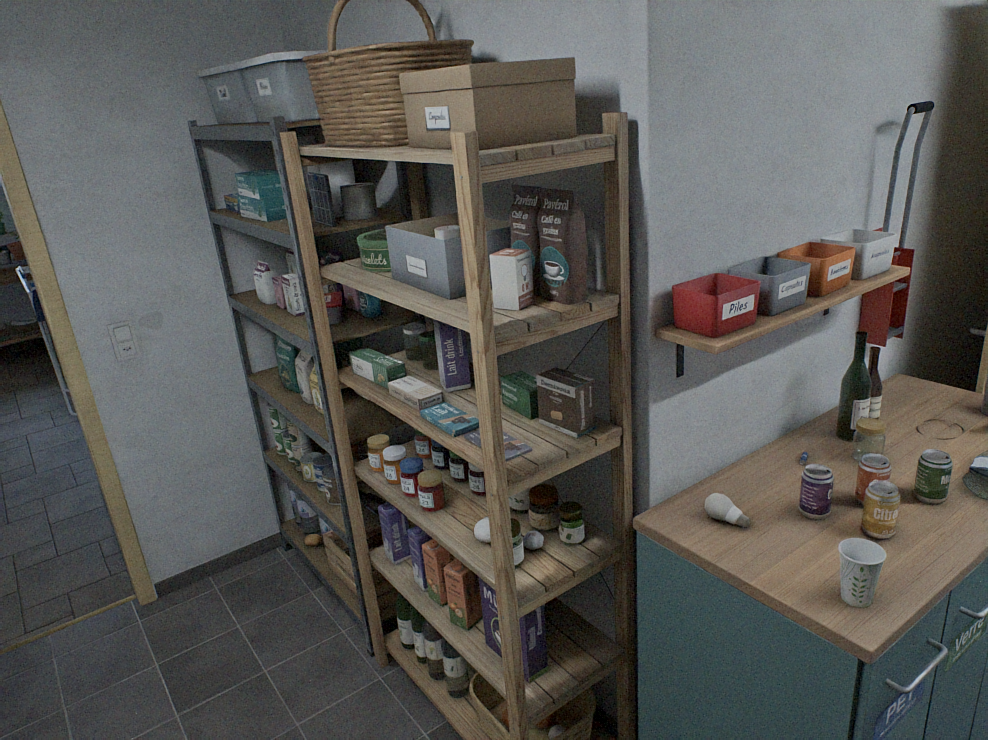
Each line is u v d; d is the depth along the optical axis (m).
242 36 2.649
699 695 1.673
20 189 2.359
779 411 2.000
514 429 1.702
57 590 3.100
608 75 1.477
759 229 1.733
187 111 2.604
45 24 2.300
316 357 2.160
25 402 5.240
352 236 2.719
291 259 2.818
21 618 2.945
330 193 2.087
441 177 2.100
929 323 2.429
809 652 1.368
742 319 1.535
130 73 2.471
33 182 2.387
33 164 2.374
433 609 2.120
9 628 2.891
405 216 2.217
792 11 1.601
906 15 1.874
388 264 1.916
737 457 1.933
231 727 2.339
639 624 1.787
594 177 1.592
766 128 1.651
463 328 1.467
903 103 1.975
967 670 1.643
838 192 1.896
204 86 2.616
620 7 1.405
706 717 1.675
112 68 2.436
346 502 2.350
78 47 2.366
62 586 3.124
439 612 2.106
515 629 1.623
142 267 2.647
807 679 1.391
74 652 2.730
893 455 1.855
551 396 1.657
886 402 2.137
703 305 1.495
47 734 2.374
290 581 3.027
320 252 3.024
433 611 2.112
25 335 6.006
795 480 1.782
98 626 2.858
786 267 1.692
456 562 1.985
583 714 2.103
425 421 1.784
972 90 2.190
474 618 2.031
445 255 1.578
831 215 1.904
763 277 1.580
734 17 1.497
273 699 2.434
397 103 1.586
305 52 1.956
